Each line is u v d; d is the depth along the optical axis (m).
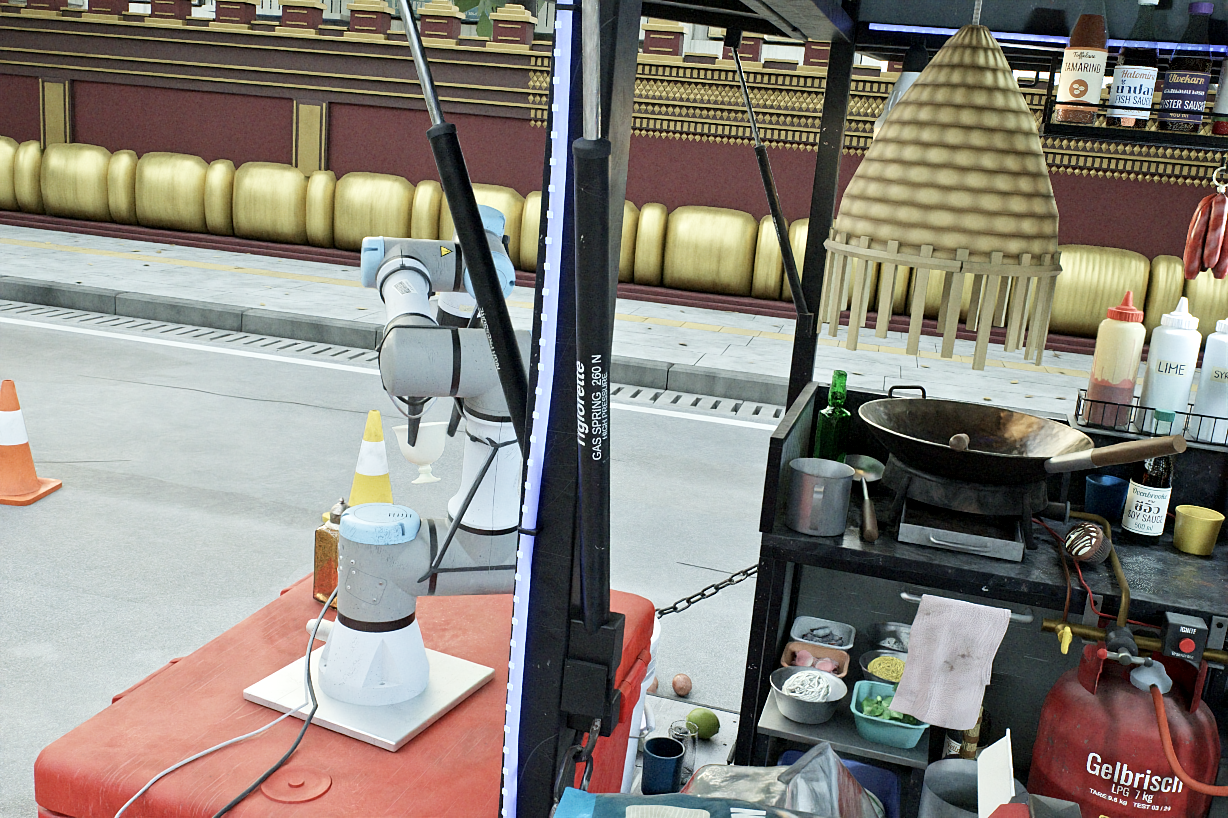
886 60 2.865
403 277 1.331
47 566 3.865
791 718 2.024
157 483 4.771
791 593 2.409
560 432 0.819
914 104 0.412
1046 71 2.838
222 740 1.224
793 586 2.405
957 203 0.395
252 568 3.997
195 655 1.405
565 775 0.859
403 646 1.313
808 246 2.284
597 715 0.855
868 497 2.040
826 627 2.360
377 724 1.259
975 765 2.099
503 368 0.892
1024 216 0.398
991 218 0.395
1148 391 2.073
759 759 2.022
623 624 0.868
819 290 2.295
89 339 7.328
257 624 1.501
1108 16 2.078
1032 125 0.410
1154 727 1.929
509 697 0.863
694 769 2.302
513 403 0.896
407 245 1.381
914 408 2.221
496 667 1.441
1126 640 1.698
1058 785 2.016
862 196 0.417
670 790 2.154
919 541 1.905
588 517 0.800
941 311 0.480
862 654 2.328
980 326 0.401
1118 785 1.940
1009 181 0.398
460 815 1.130
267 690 1.311
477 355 1.220
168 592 3.748
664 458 5.791
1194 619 1.715
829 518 1.902
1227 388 2.018
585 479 0.786
